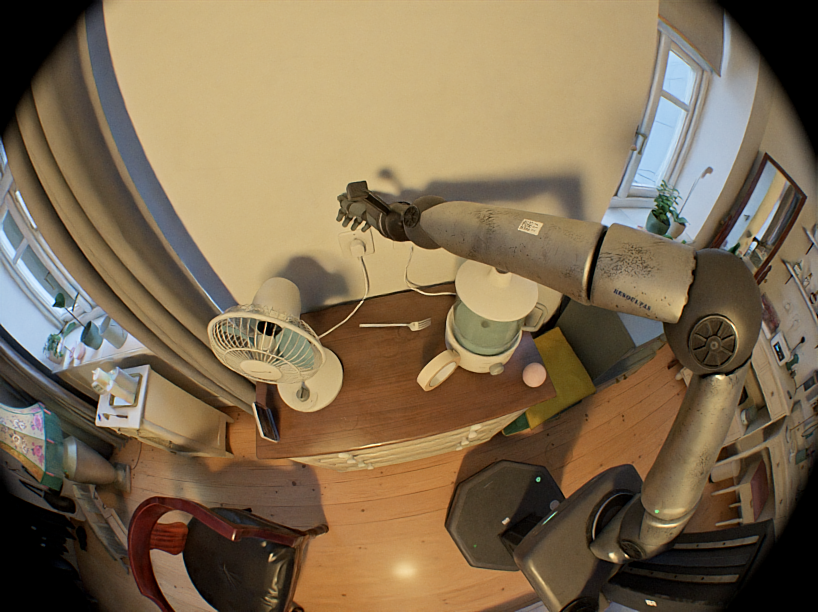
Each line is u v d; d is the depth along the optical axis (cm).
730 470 60.8
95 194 20.9
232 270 63.3
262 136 40.0
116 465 102.8
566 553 26.9
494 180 59.1
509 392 62.3
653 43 23.0
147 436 78.8
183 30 16.6
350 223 61.8
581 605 18.9
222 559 58.4
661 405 122.6
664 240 13.7
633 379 137.5
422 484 118.9
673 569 11.6
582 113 44.6
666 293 12.8
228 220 51.9
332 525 106.3
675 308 12.3
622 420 123.6
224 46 23.2
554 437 125.8
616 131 48.0
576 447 120.2
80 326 86.6
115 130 23.6
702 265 10.7
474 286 49.9
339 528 105.5
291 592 59.4
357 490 118.0
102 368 88.3
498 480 96.4
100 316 89.3
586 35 27.7
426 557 95.3
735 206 74.7
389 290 84.0
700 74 37.9
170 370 104.0
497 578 83.8
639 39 23.9
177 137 32.8
